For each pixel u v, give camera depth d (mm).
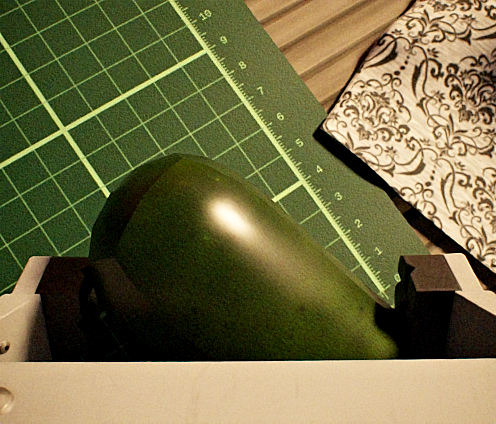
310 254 146
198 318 132
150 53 202
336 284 147
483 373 107
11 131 188
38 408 101
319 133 206
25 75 193
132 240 131
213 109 201
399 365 110
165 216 132
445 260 153
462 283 145
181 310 132
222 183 140
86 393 104
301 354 138
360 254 199
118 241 133
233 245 134
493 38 212
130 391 104
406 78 214
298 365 110
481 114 216
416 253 202
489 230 209
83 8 201
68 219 185
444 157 213
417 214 210
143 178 139
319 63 217
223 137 200
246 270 134
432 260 153
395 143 208
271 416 100
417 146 211
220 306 132
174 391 104
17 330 138
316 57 217
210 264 132
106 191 189
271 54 210
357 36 222
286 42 216
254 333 134
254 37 210
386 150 206
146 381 106
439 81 214
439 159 212
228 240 134
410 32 214
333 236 198
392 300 197
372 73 215
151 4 206
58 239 183
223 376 107
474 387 104
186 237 131
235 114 202
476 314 138
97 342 178
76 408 101
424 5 219
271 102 206
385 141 207
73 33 199
